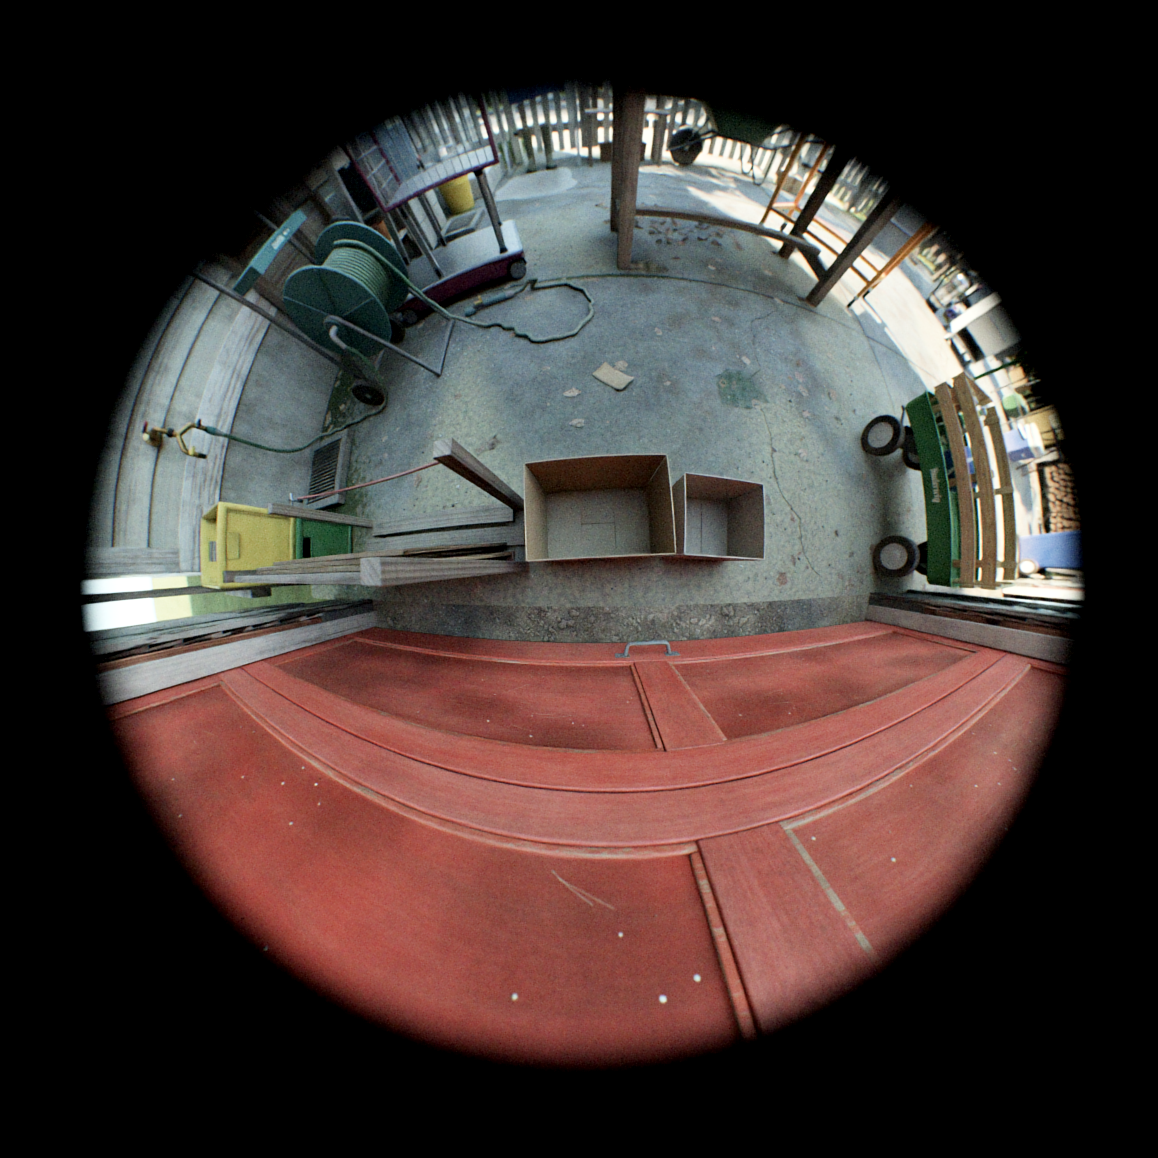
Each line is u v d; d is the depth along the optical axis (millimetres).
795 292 559
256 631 336
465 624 778
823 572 669
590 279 652
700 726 298
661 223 572
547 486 660
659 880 105
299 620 482
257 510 383
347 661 475
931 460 339
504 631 767
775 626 696
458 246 531
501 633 769
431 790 179
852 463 623
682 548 528
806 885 61
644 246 610
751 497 544
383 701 342
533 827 155
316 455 758
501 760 244
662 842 135
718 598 710
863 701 250
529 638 762
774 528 679
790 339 601
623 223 417
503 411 724
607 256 633
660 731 300
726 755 230
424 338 726
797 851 90
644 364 675
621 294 652
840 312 534
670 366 668
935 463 327
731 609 707
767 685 392
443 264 545
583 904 90
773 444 657
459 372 726
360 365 760
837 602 667
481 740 282
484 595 766
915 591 572
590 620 743
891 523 616
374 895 63
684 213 398
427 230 554
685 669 524
